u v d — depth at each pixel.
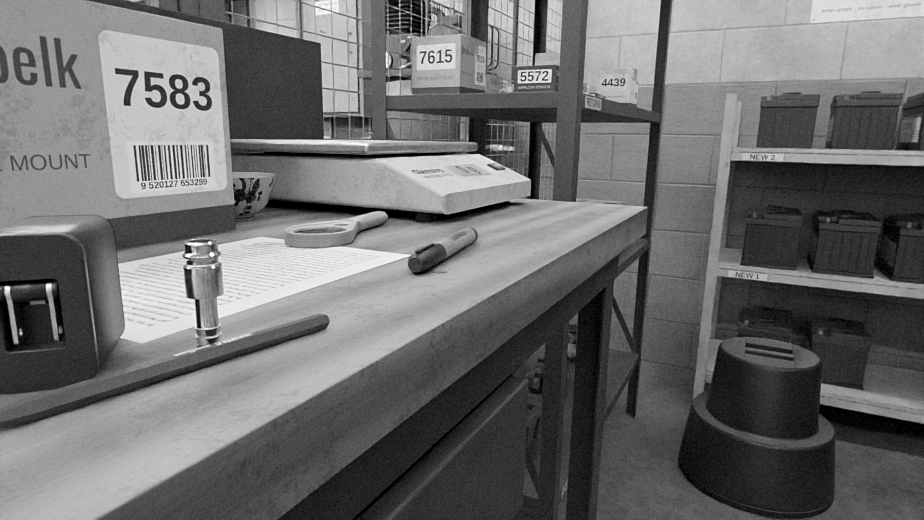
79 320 0.217
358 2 2.873
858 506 1.617
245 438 0.189
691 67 2.348
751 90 2.266
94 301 0.224
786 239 1.987
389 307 0.330
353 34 2.906
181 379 0.229
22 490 0.157
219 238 0.538
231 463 0.185
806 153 1.838
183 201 0.525
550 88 1.171
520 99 1.092
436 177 0.672
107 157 0.460
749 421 1.601
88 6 0.435
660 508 1.595
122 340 0.271
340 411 0.233
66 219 0.242
